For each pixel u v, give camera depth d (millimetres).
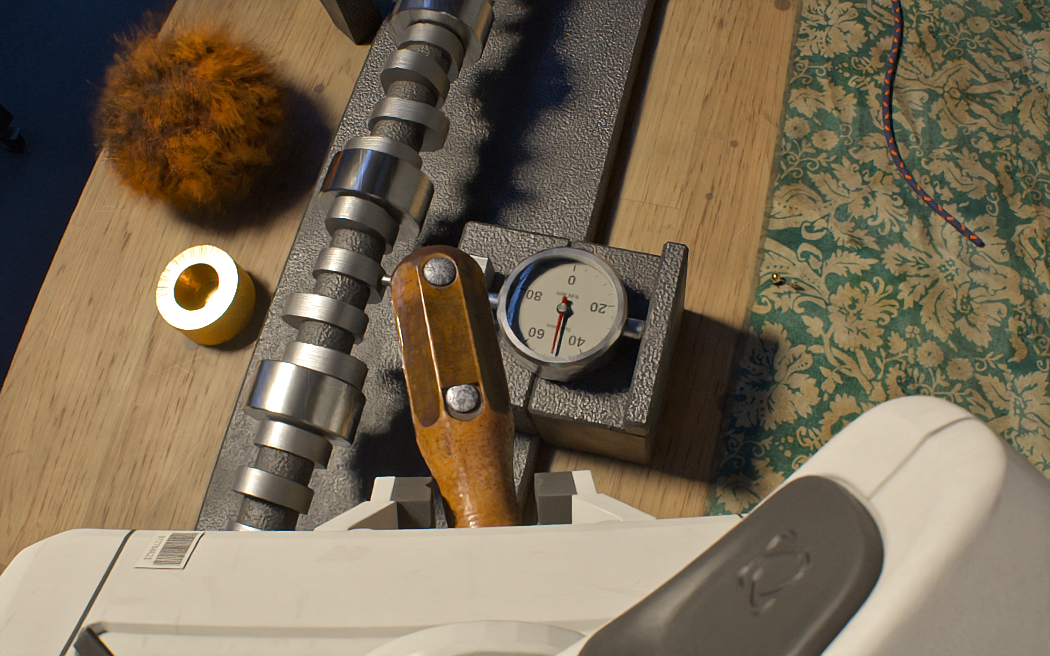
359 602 159
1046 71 525
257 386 407
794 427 470
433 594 162
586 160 523
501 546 179
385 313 506
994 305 478
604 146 525
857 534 66
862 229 504
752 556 75
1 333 1609
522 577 167
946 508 62
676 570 168
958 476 63
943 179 508
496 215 518
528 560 173
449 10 468
